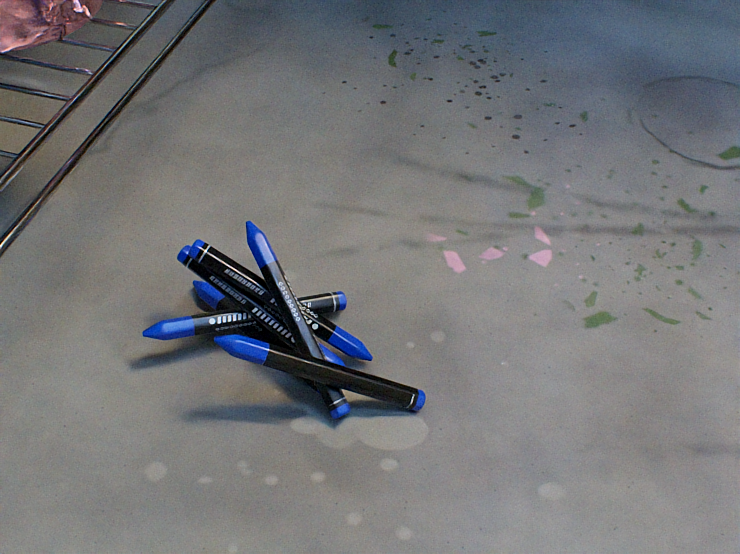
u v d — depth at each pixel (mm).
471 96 671
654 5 776
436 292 526
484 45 723
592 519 422
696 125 651
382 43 723
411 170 607
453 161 615
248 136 630
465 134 637
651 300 525
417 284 530
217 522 417
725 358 494
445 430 457
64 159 608
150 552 406
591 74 696
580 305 521
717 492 434
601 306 521
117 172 599
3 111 646
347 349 475
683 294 529
